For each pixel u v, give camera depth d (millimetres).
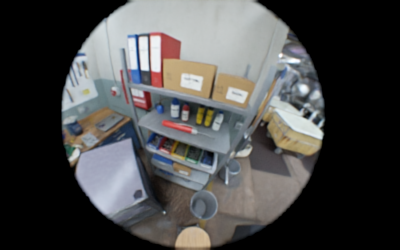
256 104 421
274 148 2444
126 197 495
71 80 844
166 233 877
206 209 1177
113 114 1427
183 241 547
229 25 569
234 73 749
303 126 2432
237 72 737
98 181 519
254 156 2156
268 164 1966
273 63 606
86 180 492
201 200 1301
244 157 2113
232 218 1090
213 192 1425
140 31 758
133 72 570
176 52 610
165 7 596
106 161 664
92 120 1237
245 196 1374
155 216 1031
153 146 1010
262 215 1090
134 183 584
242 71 720
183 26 658
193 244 533
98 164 622
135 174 640
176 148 1058
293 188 1423
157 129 793
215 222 1046
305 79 3312
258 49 595
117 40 864
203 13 568
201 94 521
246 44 605
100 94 1356
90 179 509
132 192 531
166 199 1254
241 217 1096
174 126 792
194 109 1066
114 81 1195
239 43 618
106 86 1343
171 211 1123
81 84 1006
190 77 489
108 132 1111
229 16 534
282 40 499
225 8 510
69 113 934
